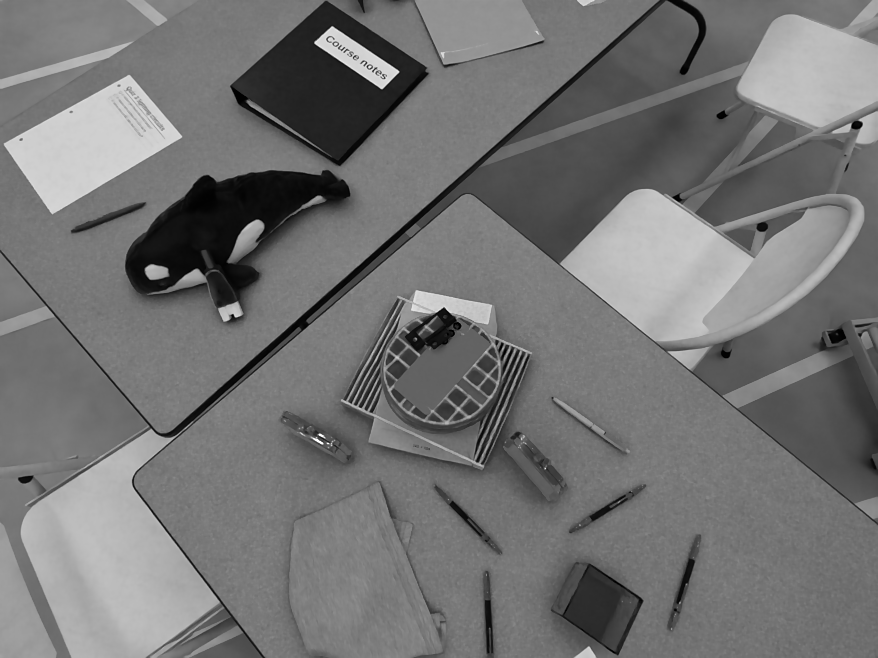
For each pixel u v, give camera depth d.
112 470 1.132
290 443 0.859
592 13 1.211
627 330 0.928
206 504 0.825
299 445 0.857
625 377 0.897
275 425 0.869
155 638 1.017
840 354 1.690
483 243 0.992
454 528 0.811
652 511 0.819
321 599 0.759
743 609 0.769
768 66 1.545
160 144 1.079
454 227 1.005
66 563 1.067
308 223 1.010
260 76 1.083
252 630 0.762
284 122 1.057
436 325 0.823
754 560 0.793
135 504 1.111
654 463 0.845
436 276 0.968
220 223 0.914
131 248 0.905
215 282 0.901
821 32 1.592
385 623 0.749
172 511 0.821
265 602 0.775
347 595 0.758
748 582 0.782
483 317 0.906
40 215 1.019
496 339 0.892
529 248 0.988
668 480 0.835
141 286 0.915
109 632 1.023
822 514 0.816
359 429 0.866
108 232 1.004
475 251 0.986
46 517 1.098
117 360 0.911
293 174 0.981
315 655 0.739
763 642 0.754
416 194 1.033
